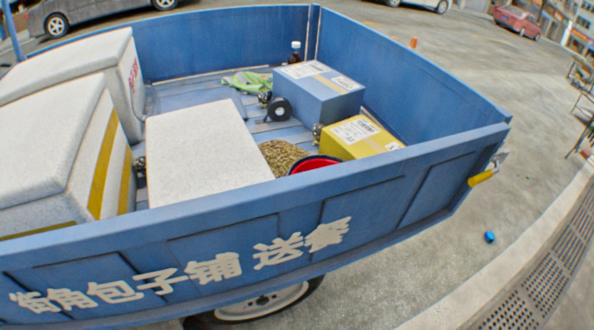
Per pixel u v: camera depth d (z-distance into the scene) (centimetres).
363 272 108.4
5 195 22.3
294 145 80.6
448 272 108.2
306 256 45.1
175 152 48.0
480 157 48.9
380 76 85.1
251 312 84.8
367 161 31.6
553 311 85.8
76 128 33.5
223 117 57.4
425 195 47.0
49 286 24.9
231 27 104.1
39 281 23.4
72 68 51.9
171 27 93.4
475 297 97.8
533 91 326.2
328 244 43.6
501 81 324.0
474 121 55.2
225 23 101.8
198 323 77.7
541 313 86.5
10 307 23.1
